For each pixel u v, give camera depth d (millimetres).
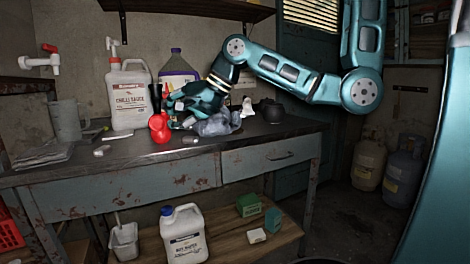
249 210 1012
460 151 151
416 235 196
